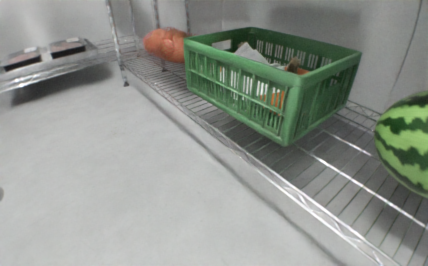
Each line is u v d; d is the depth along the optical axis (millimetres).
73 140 778
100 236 481
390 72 573
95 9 1315
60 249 449
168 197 576
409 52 515
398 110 356
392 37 536
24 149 734
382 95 614
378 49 577
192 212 538
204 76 619
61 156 706
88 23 1329
